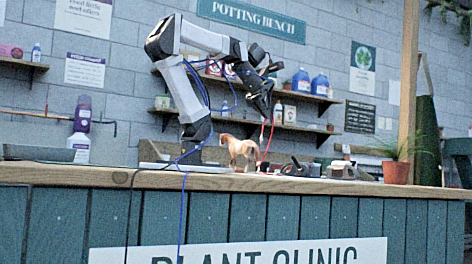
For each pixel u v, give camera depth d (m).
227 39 1.304
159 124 3.659
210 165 1.206
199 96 3.867
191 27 1.233
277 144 4.312
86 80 3.348
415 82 1.844
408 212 1.373
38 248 0.805
